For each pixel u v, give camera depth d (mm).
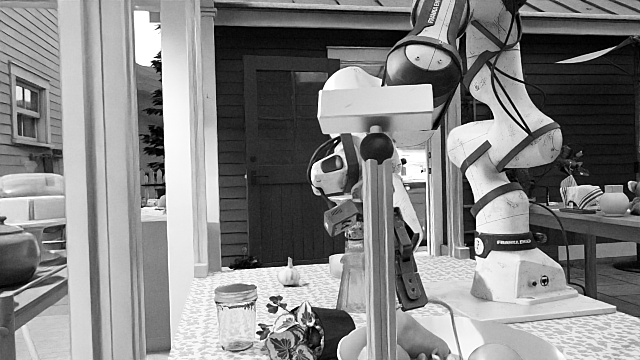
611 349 768
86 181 311
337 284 1254
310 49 4380
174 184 1793
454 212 1579
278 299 691
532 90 4780
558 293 1026
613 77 4949
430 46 636
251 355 785
